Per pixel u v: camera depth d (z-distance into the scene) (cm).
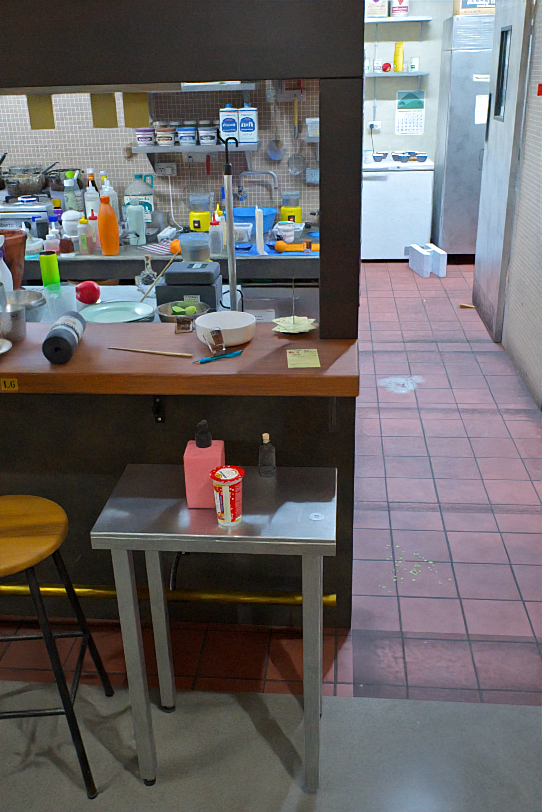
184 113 424.7
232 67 173.0
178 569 233.6
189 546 155.0
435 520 292.1
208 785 186.2
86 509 228.0
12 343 201.0
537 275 389.9
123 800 183.0
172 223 449.8
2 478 226.4
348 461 213.5
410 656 225.0
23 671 223.8
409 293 586.6
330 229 185.4
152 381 178.5
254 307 378.8
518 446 346.7
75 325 193.2
